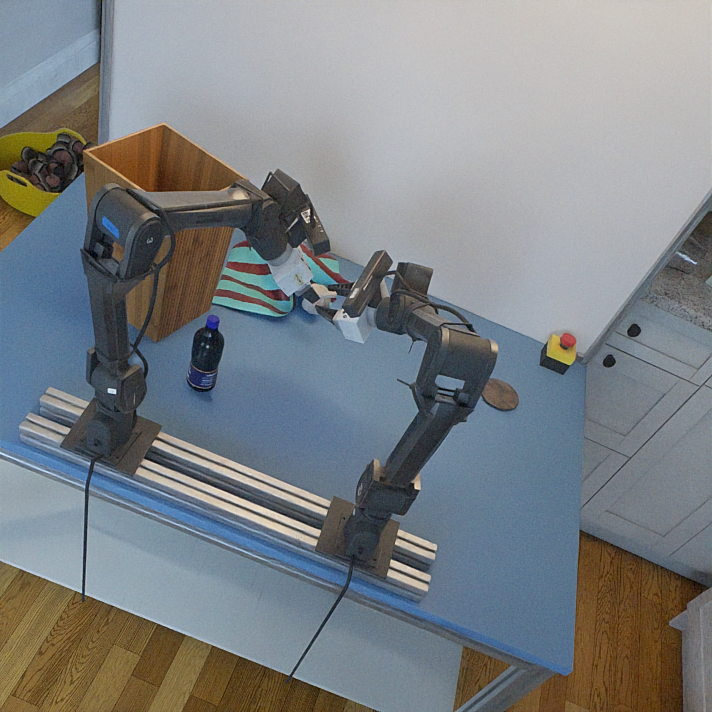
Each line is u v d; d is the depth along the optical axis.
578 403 1.756
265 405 1.471
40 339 1.409
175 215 0.957
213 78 1.597
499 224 1.664
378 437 1.506
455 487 1.483
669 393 2.046
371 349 1.662
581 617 2.399
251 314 1.619
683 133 1.428
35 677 1.814
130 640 1.936
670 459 2.217
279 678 1.988
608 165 1.508
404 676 1.817
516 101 1.467
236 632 1.762
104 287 0.954
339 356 1.618
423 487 1.459
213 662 1.963
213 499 1.252
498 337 1.822
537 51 1.393
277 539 1.271
